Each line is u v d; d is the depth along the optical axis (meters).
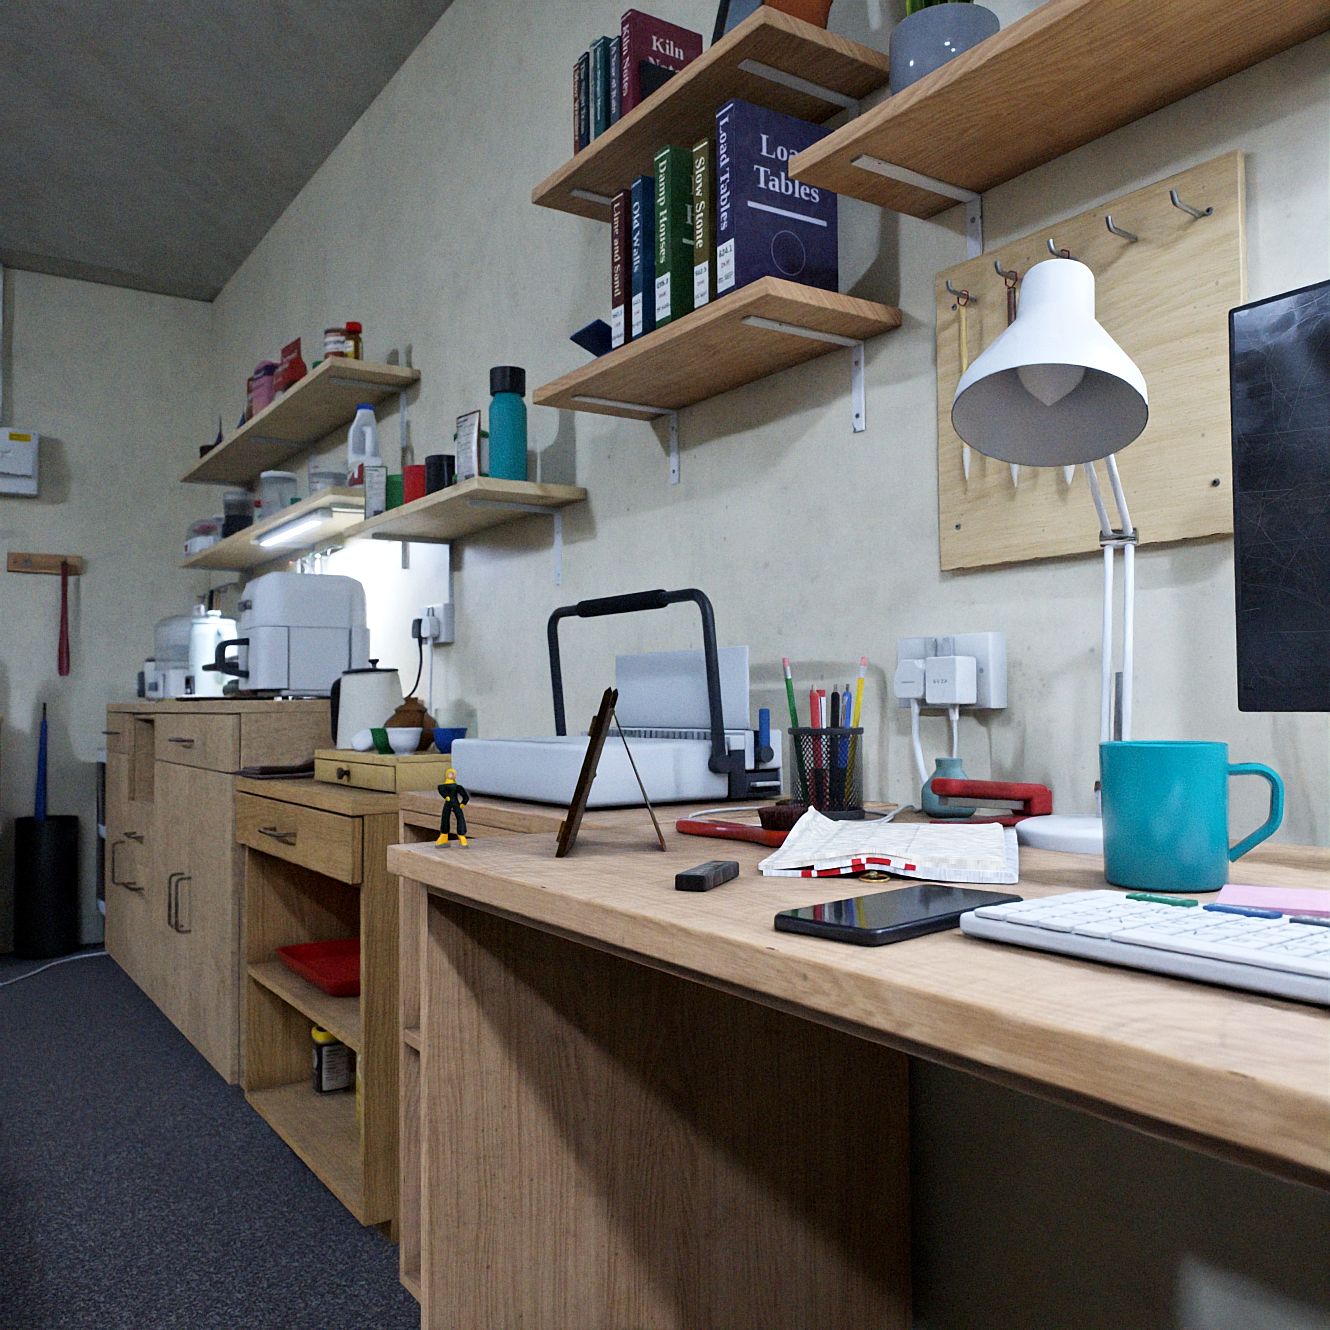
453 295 2.654
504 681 2.414
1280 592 0.890
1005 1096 1.329
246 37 2.808
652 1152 1.181
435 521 2.376
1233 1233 1.104
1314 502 0.870
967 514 1.363
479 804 1.480
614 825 1.219
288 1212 2.006
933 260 1.435
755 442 1.725
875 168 1.294
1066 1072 0.450
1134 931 0.549
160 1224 1.964
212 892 2.648
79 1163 2.230
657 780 1.410
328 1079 2.432
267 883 2.496
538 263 2.308
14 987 3.642
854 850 0.835
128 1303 1.704
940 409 1.400
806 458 1.629
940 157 1.278
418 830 1.700
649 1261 1.174
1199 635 1.139
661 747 1.415
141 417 4.483
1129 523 1.054
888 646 1.492
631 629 2.006
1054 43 1.058
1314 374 0.871
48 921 4.055
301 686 2.624
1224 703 1.117
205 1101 2.574
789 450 1.660
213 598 4.561
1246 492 0.914
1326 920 0.573
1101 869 0.868
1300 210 1.062
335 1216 1.989
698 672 1.611
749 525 1.735
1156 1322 1.169
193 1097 2.601
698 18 1.859
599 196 1.822
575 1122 1.133
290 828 2.147
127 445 4.452
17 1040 3.060
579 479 2.162
